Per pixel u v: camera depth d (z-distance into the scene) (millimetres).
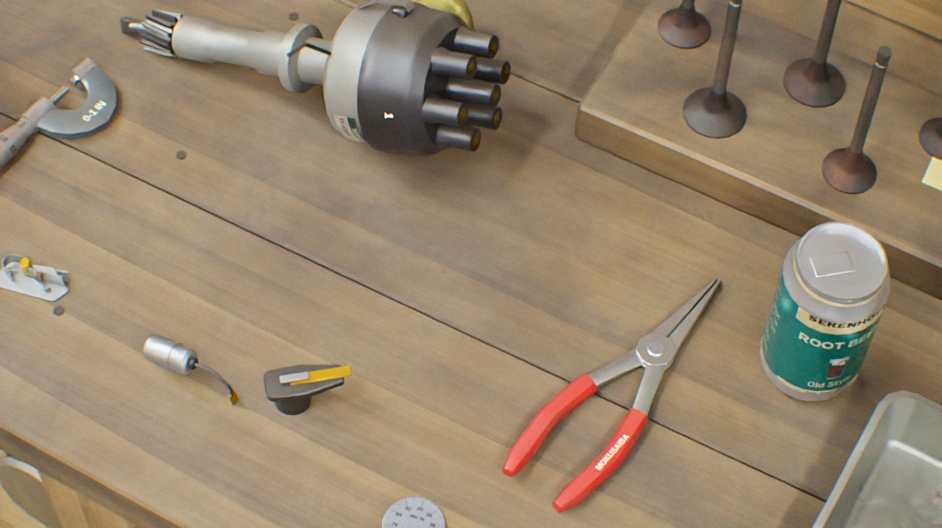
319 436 1080
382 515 1051
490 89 1127
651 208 1179
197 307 1132
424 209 1177
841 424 1087
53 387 1097
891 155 1159
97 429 1081
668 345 1108
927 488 1060
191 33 1213
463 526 1047
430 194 1184
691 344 1119
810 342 1031
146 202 1178
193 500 1054
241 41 1199
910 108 1182
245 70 1243
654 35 1215
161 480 1062
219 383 1100
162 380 1101
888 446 1076
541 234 1166
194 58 1223
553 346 1118
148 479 1062
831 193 1140
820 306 1003
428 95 1119
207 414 1088
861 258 1015
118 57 1250
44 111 1203
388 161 1199
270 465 1069
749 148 1160
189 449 1074
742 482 1064
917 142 1165
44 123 1200
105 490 1069
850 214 1131
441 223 1170
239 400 1094
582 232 1167
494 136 1212
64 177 1190
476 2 1281
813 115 1177
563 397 1081
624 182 1191
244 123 1217
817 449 1077
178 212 1174
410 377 1104
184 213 1173
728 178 1156
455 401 1095
